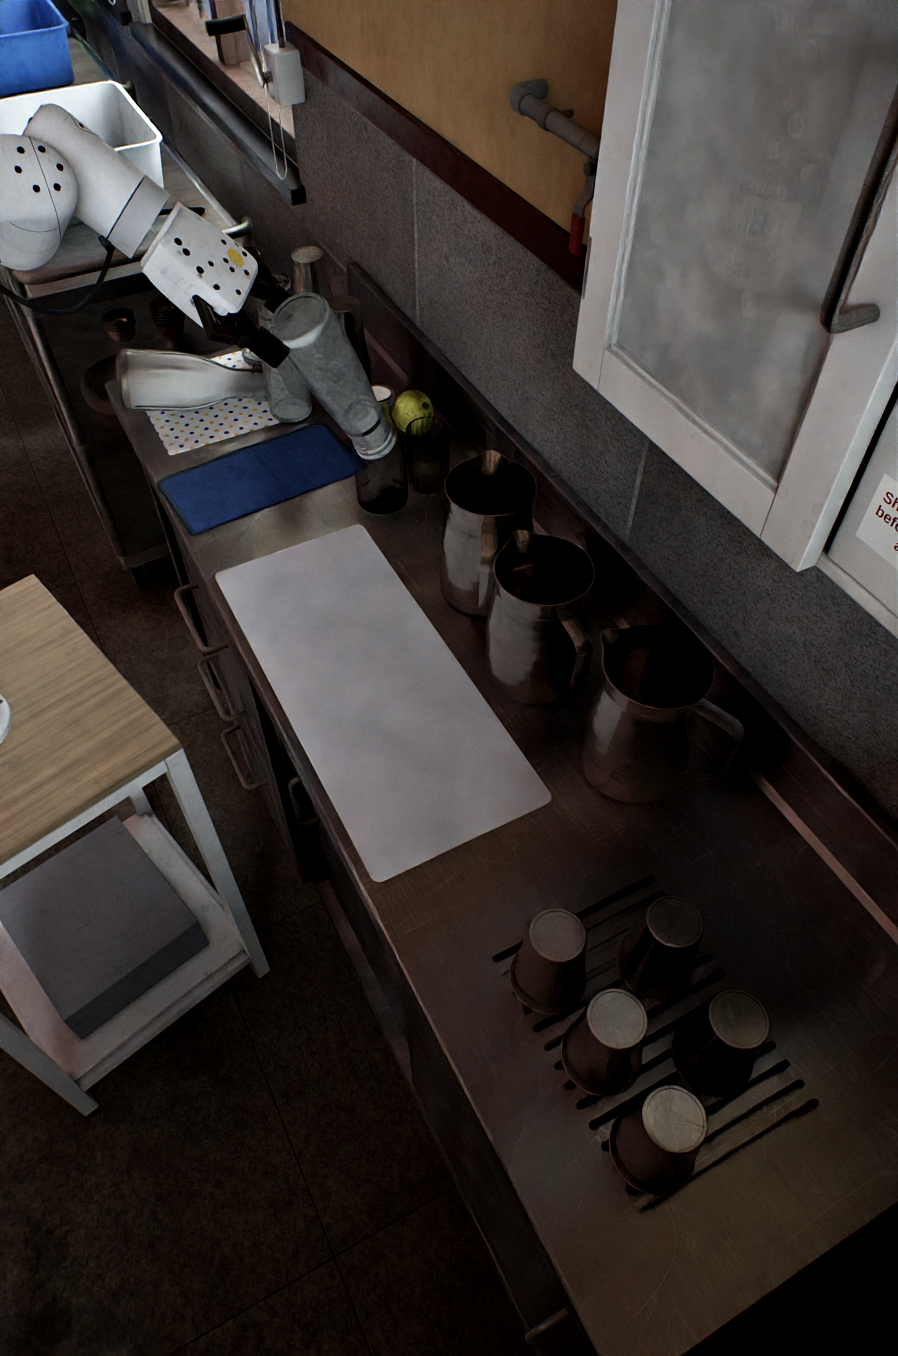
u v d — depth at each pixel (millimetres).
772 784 1050
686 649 985
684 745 979
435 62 1183
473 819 1036
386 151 1392
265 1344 1431
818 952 936
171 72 2201
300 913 1886
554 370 1189
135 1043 1592
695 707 937
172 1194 1564
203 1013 1758
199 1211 1547
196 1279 1486
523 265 1163
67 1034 1586
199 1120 1637
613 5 863
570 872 995
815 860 1002
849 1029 887
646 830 1027
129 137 2202
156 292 2511
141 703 1212
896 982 916
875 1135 827
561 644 1060
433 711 1133
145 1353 1425
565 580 1118
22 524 2655
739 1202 795
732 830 1026
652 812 1042
